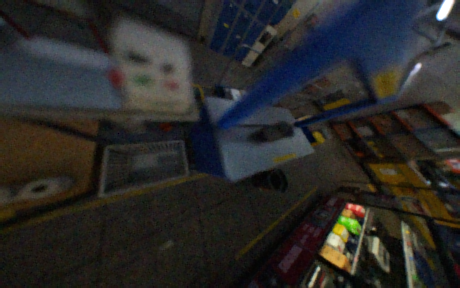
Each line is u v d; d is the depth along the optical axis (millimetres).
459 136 2475
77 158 606
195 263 760
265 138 563
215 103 572
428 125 2793
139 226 718
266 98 257
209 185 1048
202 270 761
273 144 646
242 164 470
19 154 524
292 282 750
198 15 1918
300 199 1546
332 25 143
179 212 848
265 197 1285
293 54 188
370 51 163
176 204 862
